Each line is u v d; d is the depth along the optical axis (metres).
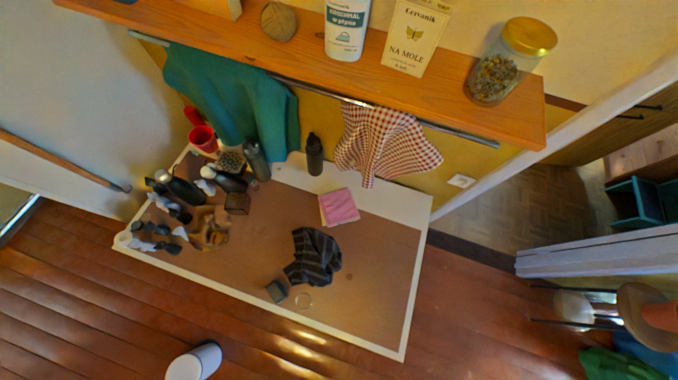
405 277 0.921
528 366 1.490
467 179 0.890
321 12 0.534
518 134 0.426
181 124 1.127
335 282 0.897
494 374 1.462
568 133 0.579
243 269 0.895
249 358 1.417
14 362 1.339
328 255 0.907
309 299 0.868
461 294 1.640
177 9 0.509
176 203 0.983
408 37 0.412
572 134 0.577
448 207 1.129
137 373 1.355
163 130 1.042
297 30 0.505
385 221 1.009
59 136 0.701
